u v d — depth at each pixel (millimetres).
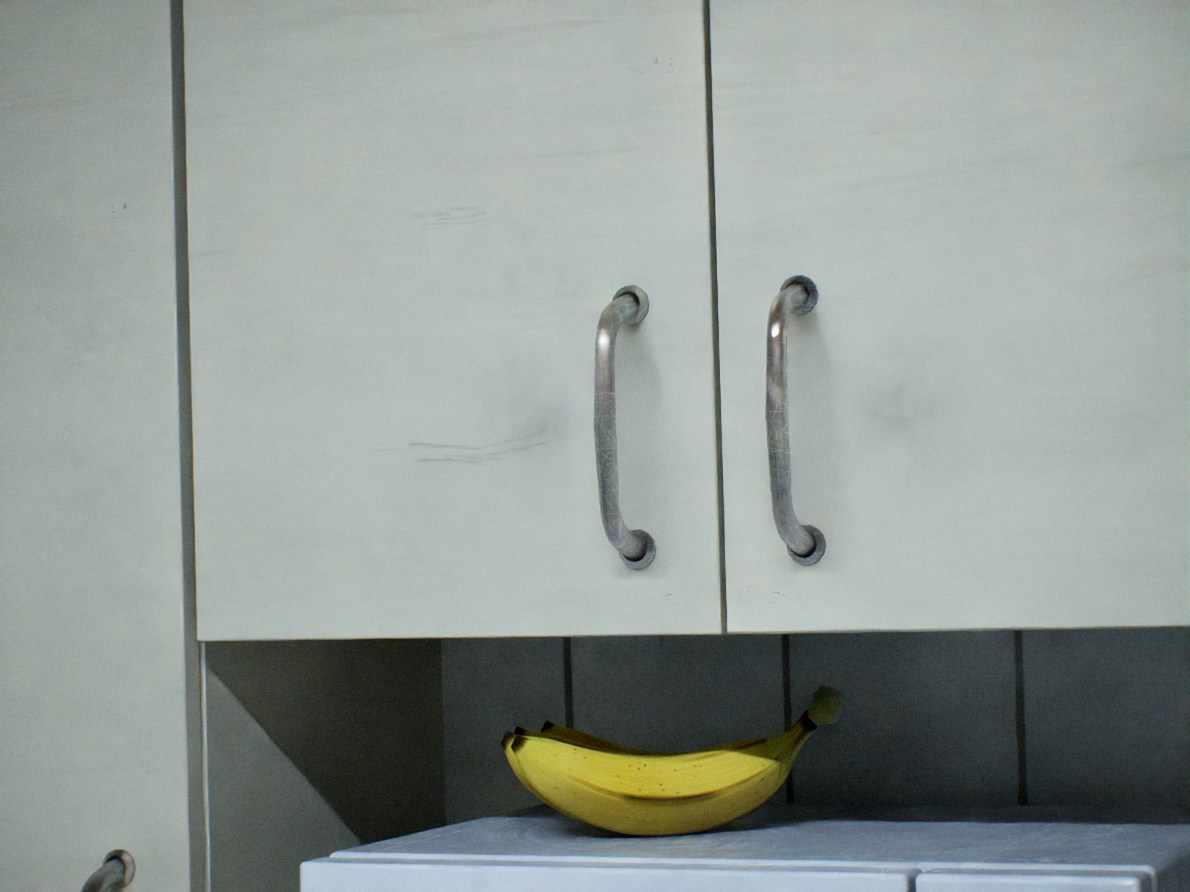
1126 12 1449
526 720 1927
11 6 1699
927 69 1487
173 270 1654
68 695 1675
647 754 1678
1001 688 1805
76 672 1674
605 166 1554
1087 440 1452
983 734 1809
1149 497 1440
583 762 1609
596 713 1908
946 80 1483
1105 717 1780
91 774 1669
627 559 1545
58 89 1686
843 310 1502
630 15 1550
